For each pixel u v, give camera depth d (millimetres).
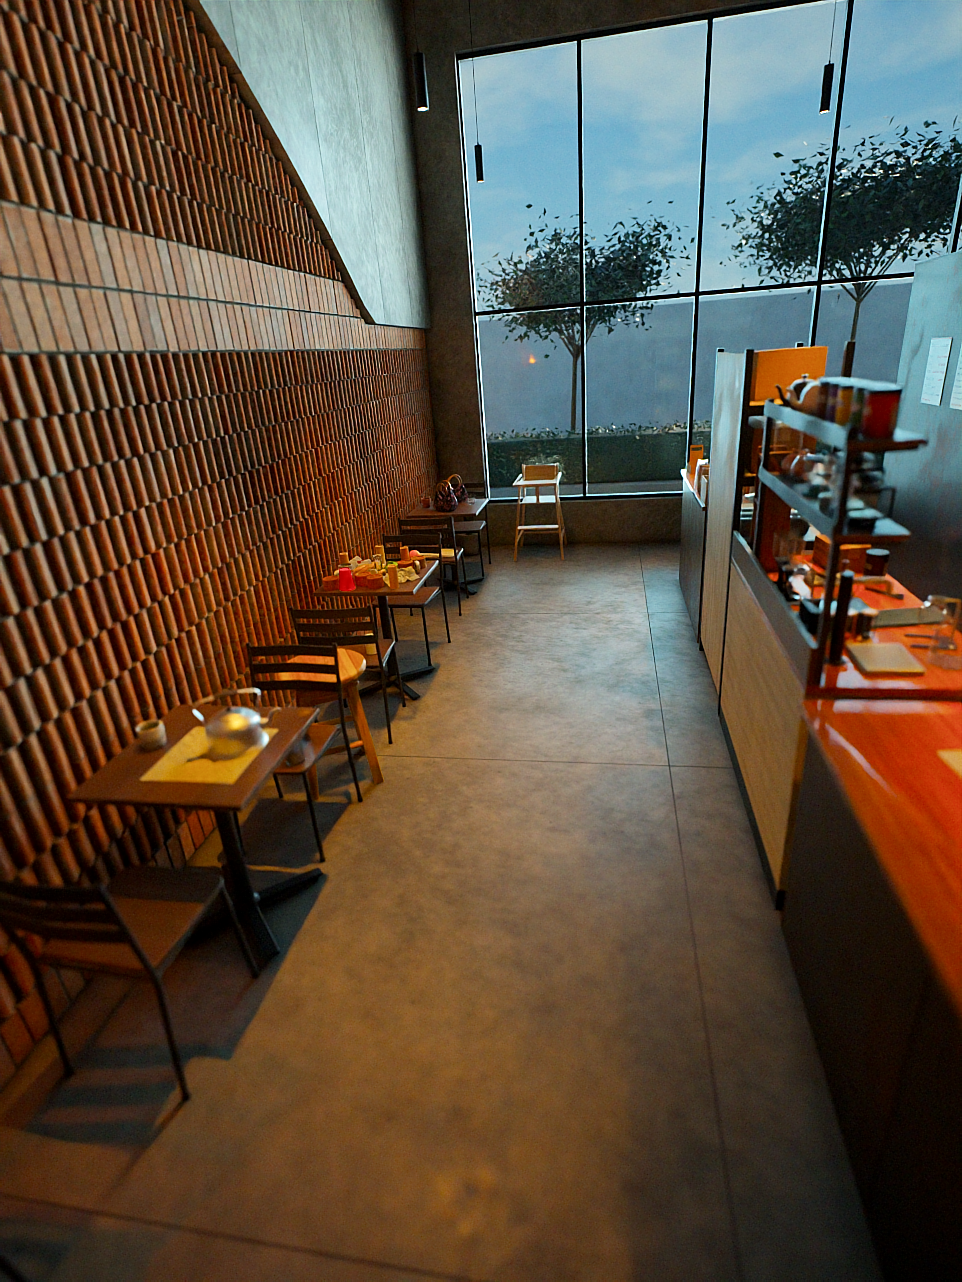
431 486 6767
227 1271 1551
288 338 3756
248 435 3342
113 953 1870
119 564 2494
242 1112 1883
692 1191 1630
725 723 3442
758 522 2809
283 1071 1985
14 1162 1804
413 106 5838
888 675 2056
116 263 2445
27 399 2090
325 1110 1872
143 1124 1872
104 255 2388
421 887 2638
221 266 3104
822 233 5766
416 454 6210
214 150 3060
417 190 6041
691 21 5351
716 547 3762
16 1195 1730
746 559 2924
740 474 3159
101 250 2373
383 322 5147
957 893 1281
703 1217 1581
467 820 3000
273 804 3217
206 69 2998
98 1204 1697
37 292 2109
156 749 2318
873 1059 1506
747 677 2895
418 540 4663
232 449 3226
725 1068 1899
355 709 3174
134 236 2539
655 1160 1698
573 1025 2053
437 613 5479
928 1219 1245
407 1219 1620
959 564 4218
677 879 2579
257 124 3416
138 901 2050
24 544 2057
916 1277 1293
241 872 2494
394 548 4704
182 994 2259
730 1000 2093
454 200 6072
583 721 3724
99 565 2373
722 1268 1491
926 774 1625
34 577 2125
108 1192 1721
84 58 2286
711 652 3936
